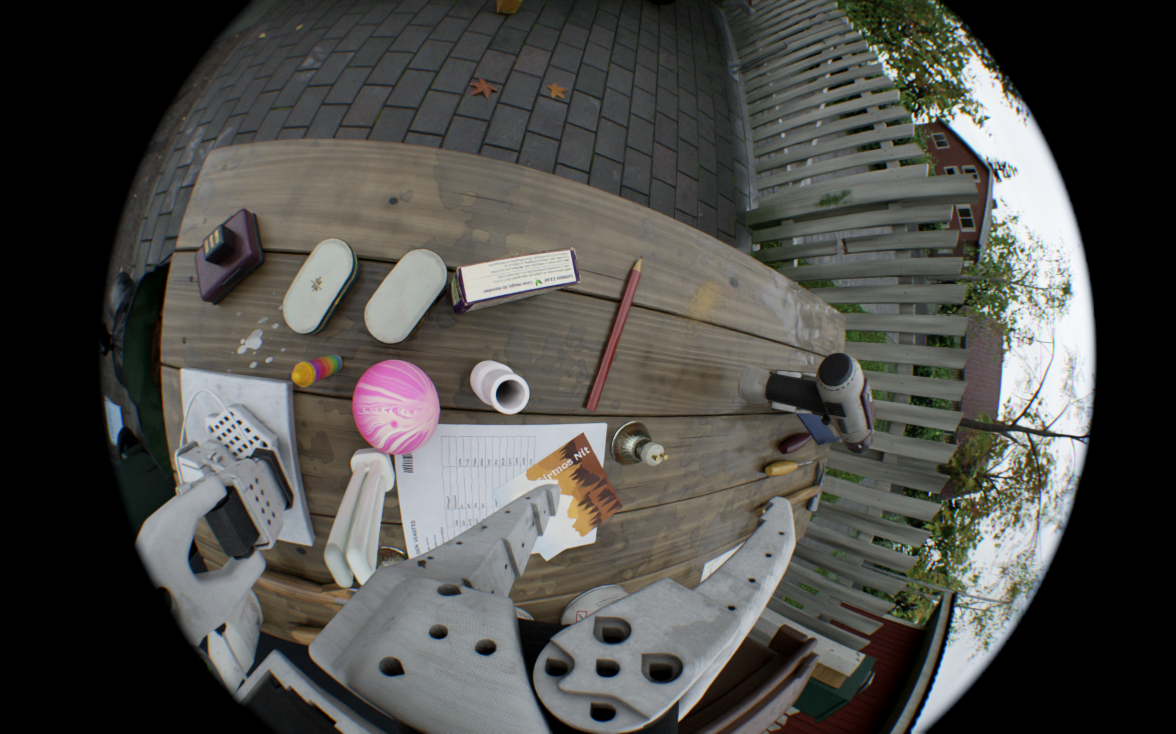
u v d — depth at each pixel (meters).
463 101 0.864
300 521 0.179
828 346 0.615
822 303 0.590
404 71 0.721
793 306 0.520
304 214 0.185
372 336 0.211
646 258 0.357
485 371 0.245
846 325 1.077
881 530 0.779
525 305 0.297
